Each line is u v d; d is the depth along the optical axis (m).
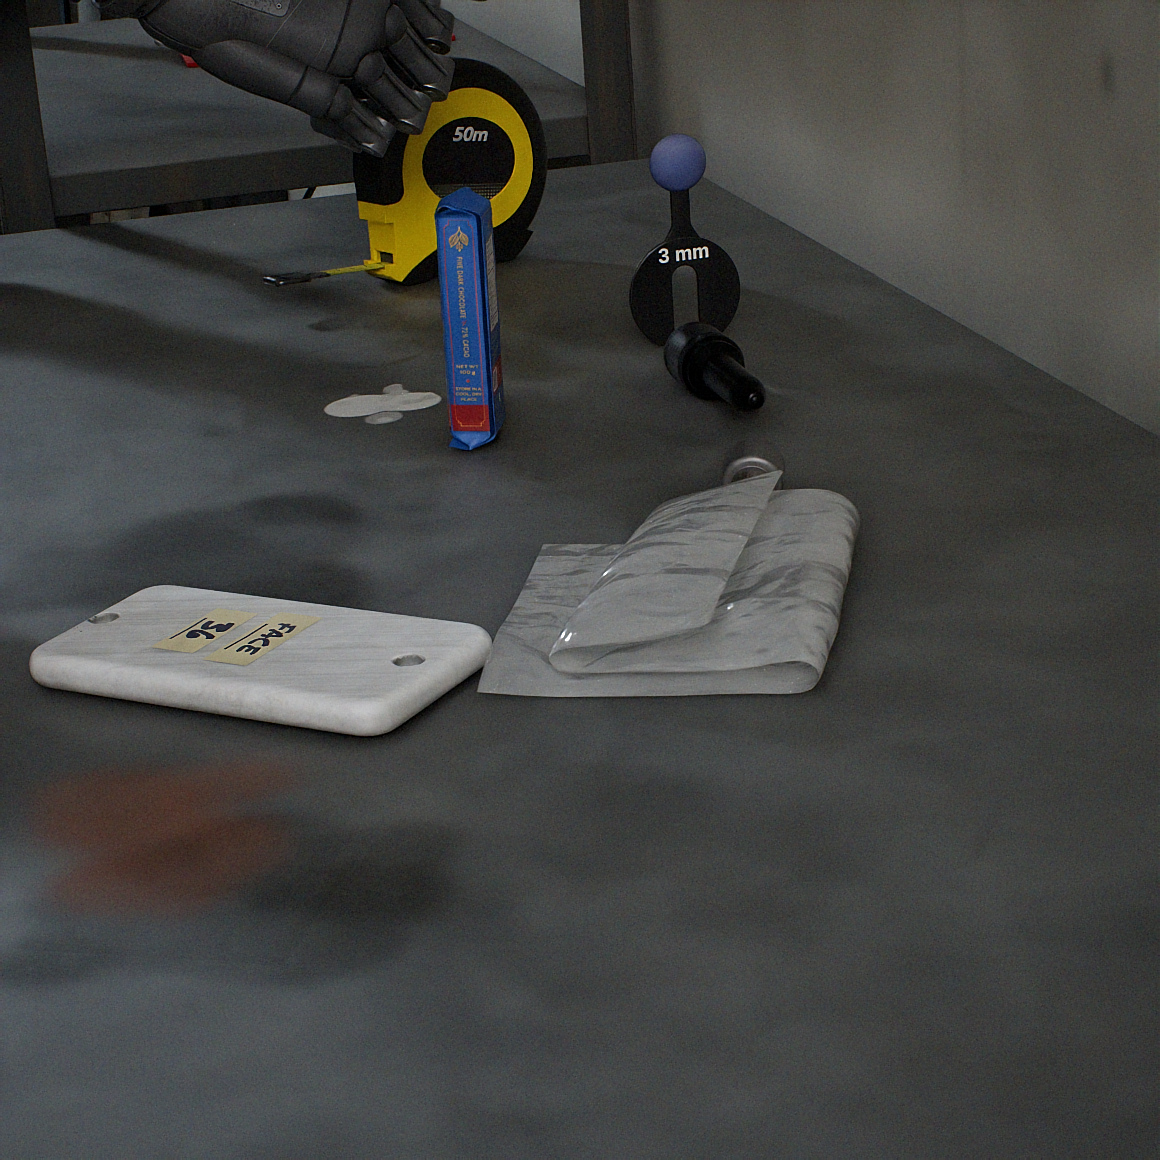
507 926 0.772
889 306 1.423
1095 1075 0.672
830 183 1.609
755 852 0.807
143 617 0.995
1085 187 1.260
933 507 1.102
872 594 1.010
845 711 0.905
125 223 1.773
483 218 1.192
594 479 1.170
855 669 0.940
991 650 0.948
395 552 1.095
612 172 1.824
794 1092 0.674
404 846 0.827
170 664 0.947
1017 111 1.323
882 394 1.265
